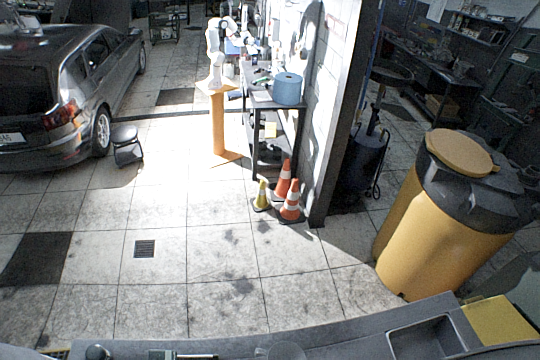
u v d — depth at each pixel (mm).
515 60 3065
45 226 2532
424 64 4308
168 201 2929
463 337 1158
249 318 2112
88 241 2475
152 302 2129
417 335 1337
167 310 2096
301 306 2207
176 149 3554
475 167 1585
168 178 3173
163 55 6106
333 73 2000
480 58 3838
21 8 6476
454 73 3990
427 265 1905
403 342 1312
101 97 3074
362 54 1666
